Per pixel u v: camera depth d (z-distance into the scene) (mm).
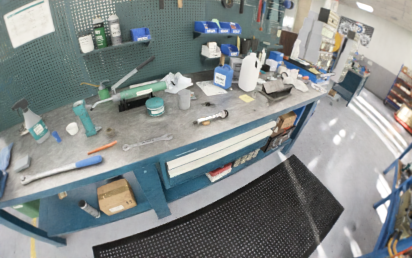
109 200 919
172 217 1225
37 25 531
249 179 1497
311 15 1301
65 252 864
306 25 1433
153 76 1135
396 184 782
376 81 3486
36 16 496
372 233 770
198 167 901
